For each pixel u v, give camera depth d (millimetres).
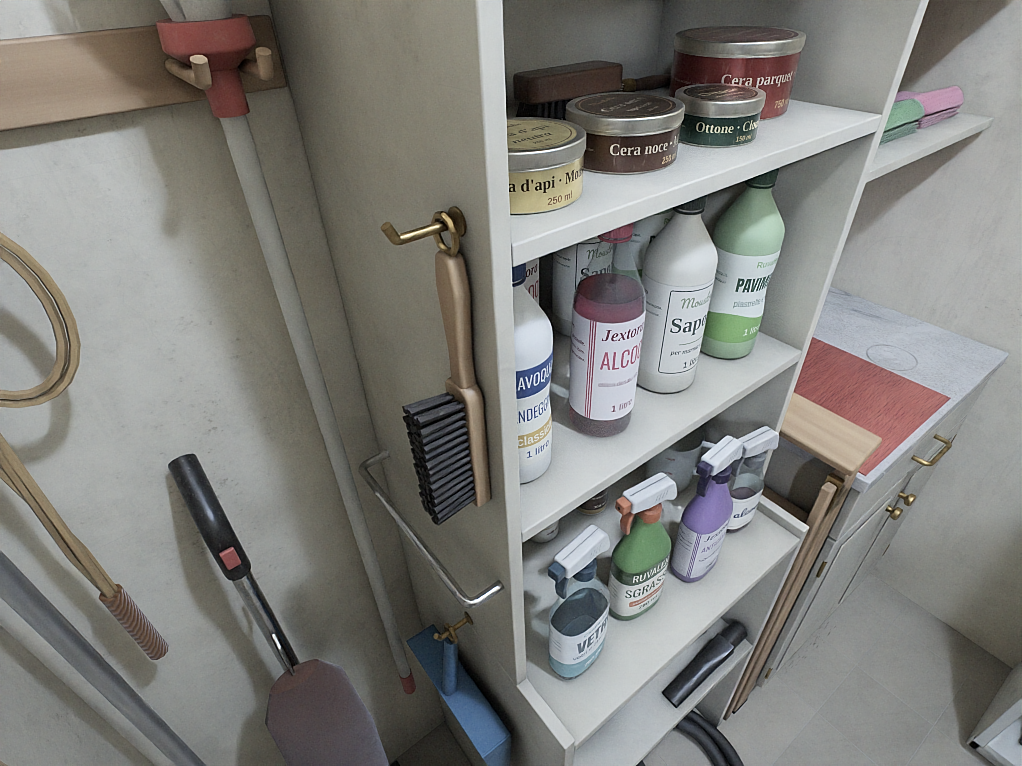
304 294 699
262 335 691
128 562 728
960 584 1592
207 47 441
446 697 912
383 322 629
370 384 771
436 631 1004
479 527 647
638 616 882
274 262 576
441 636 826
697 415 737
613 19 762
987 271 1255
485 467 544
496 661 825
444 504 537
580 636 738
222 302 644
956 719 1473
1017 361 1277
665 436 709
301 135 600
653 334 723
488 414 505
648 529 780
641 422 730
